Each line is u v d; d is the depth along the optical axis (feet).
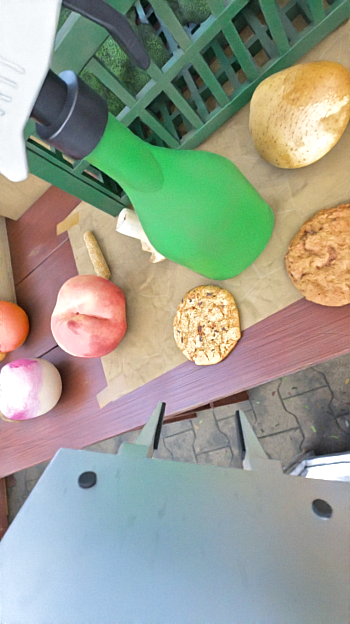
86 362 1.393
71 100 0.455
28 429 1.579
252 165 1.042
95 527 0.291
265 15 0.831
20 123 0.444
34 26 0.382
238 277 1.019
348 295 0.798
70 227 1.595
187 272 1.138
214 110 1.059
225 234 0.794
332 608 0.245
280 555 0.280
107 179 1.396
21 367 1.308
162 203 0.671
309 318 0.877
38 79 0.420
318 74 0.743
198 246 0.783
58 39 0.752
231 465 3.890
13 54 0.389
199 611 0.236
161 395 1.135
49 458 1.458
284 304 0.922
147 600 0.240
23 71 0.404
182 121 1.241
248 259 0.943
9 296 1.786
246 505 0.326
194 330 1.054
